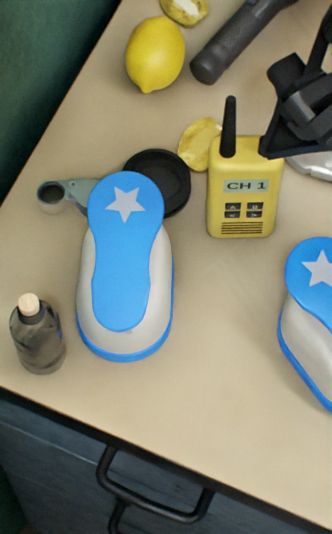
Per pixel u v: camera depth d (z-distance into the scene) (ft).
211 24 3.566
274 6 3.479
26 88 3.314
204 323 3.104
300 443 2.947
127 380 3.032
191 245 3.213
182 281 3.163
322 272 2.861
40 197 3.235
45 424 3.536
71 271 3.181
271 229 3.187
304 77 2.137
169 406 2.998
